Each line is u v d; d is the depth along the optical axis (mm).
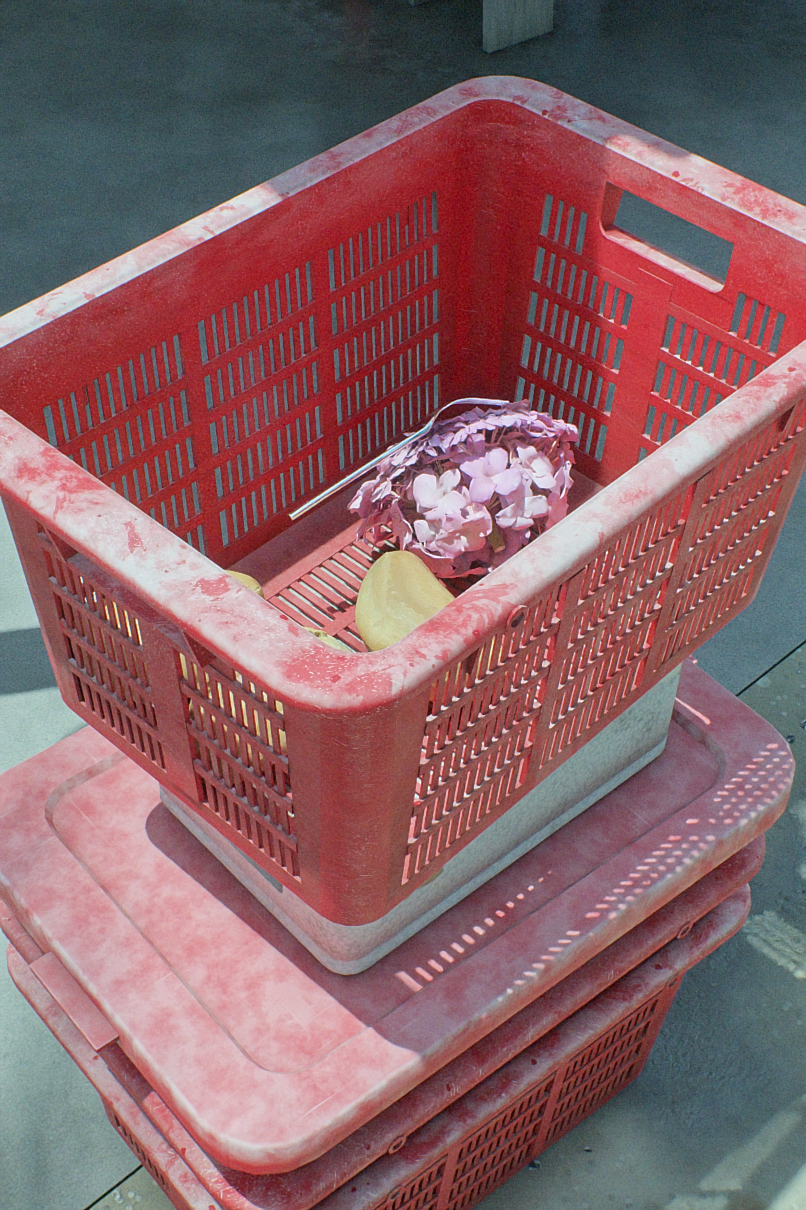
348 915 1217
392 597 1343
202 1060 1348
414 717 1075
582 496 1568
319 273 1391
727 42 3608
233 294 1329
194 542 1430
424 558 1438
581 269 1467
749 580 1432
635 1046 1820
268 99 3389
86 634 1248
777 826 2179
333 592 1474
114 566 1042
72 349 1233
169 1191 1775
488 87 1442
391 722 1054
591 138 1397
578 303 1487
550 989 1532
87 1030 1388
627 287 1441
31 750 2228
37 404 1232
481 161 1471
